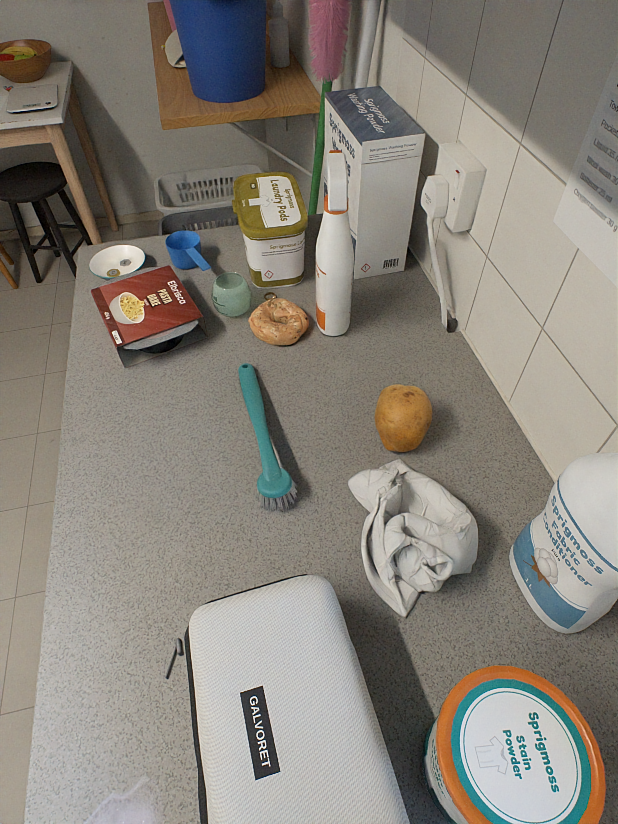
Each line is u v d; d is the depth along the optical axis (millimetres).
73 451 679
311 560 579
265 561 579
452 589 555
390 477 598
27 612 1442
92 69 2180
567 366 578
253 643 441
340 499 627
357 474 616
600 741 466
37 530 1601
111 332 760
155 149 2476
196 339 811
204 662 432
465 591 554
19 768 1213
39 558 1542
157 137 2438
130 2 2042
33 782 454
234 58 1301
